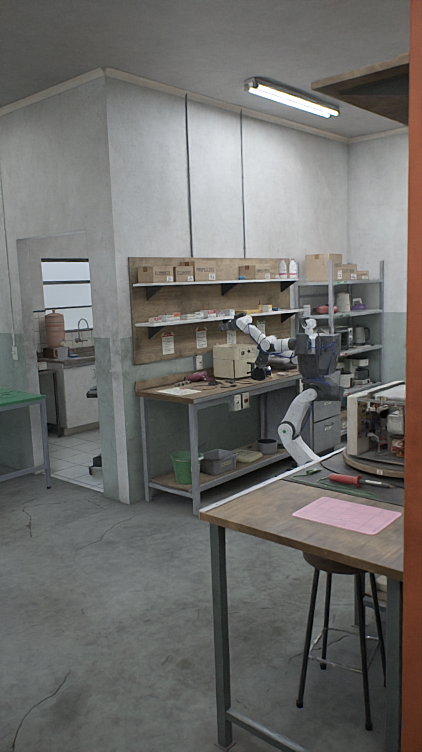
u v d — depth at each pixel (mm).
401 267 6660
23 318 5507
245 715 2437
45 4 3345
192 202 5113
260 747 2267
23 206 5247
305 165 6287
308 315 6224
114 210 4517
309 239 6441
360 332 6811
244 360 5161
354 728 2345
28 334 5557
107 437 4913
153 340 4877
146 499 4901
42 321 7347
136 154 4632
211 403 4573
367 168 6762
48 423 7216
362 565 1744
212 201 5293
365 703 2333
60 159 4824
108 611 3256
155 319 4692
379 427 2573
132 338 4732
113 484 4945
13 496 5133
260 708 2474
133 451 4831
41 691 2628
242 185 5561
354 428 2512
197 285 5205
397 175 6551
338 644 2887
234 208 5514
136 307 4720
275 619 3120
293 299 6305
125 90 4510
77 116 4619
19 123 5120
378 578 3076
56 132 4811
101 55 4110
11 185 5323
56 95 4749
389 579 1716
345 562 1781
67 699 2571
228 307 5526
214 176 5288
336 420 5928
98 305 4760
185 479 4736
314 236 6507
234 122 5428
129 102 4546
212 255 5344
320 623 3069
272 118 5800
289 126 6026
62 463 6050
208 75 4582
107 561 3851
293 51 4165
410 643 1655
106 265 4632
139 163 4660
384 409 2468
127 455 4788
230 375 5169
